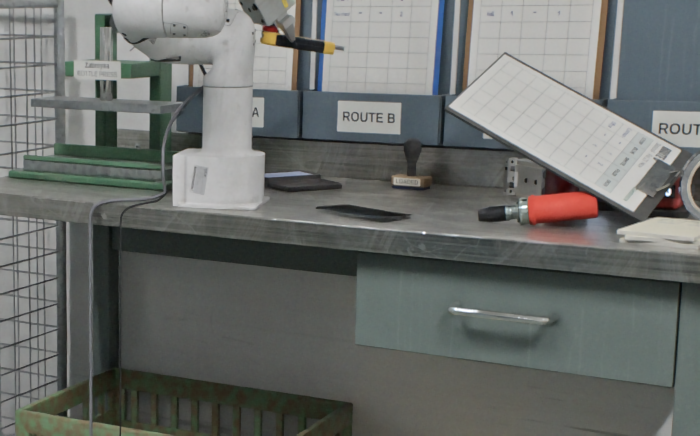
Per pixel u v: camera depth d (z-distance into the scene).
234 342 2.934
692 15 2.397
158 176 2.585
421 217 2.268
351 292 2.783
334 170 2.745
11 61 3.059
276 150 2.801
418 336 2.201
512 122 2.227
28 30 3.075
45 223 3.079
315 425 2.605
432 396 2.732
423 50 2.616
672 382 2.025
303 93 2.715
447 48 2.608
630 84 2.460
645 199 2.159
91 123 3.029
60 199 2.467
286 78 2.758
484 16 2.555
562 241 2.053
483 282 2.136
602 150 2.226
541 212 2.165
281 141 2.793
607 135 2.260
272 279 2.867
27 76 3.095
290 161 2.790
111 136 2.798
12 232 2.919
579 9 2.473
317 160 2.760
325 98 2.693
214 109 2.354
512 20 2.531
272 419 2.917
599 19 2.458
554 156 2.186
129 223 2.402
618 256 2.003
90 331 2.459
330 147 2.742
